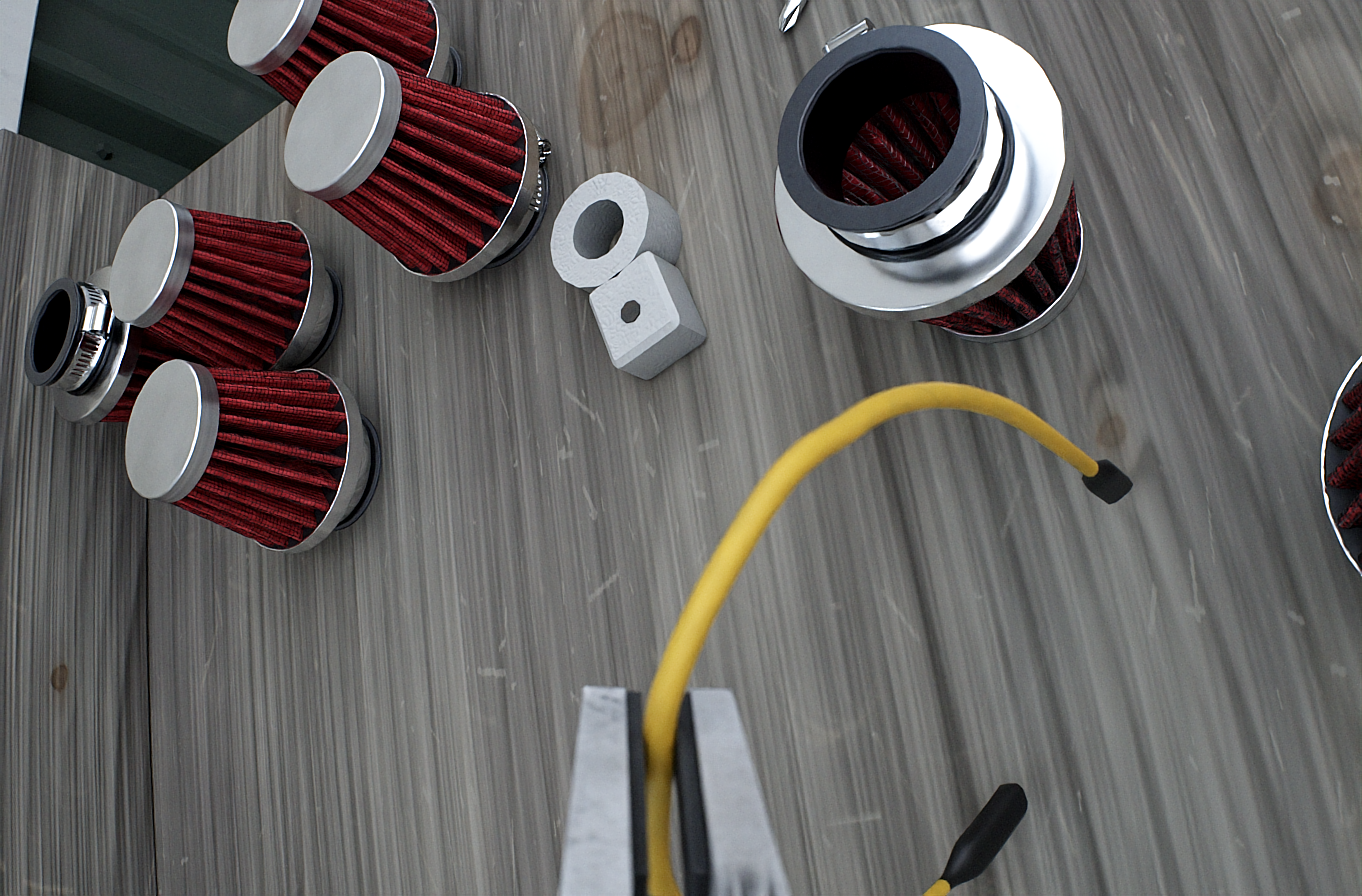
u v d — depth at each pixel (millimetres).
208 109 718
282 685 443
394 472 429
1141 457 273
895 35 238
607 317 356
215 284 421
